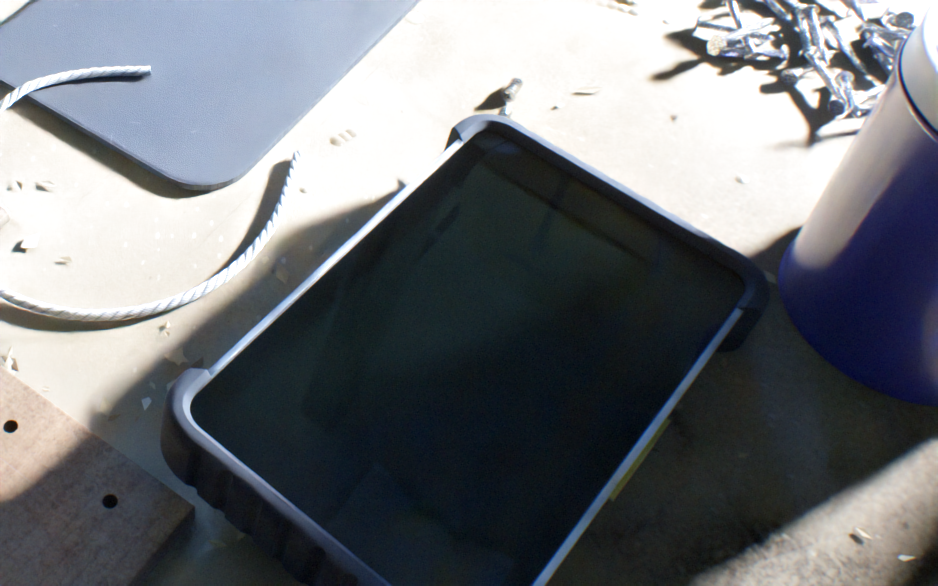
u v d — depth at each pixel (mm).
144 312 504
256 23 627
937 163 407
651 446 428
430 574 389
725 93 592
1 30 628
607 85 598
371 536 397
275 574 431
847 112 582
